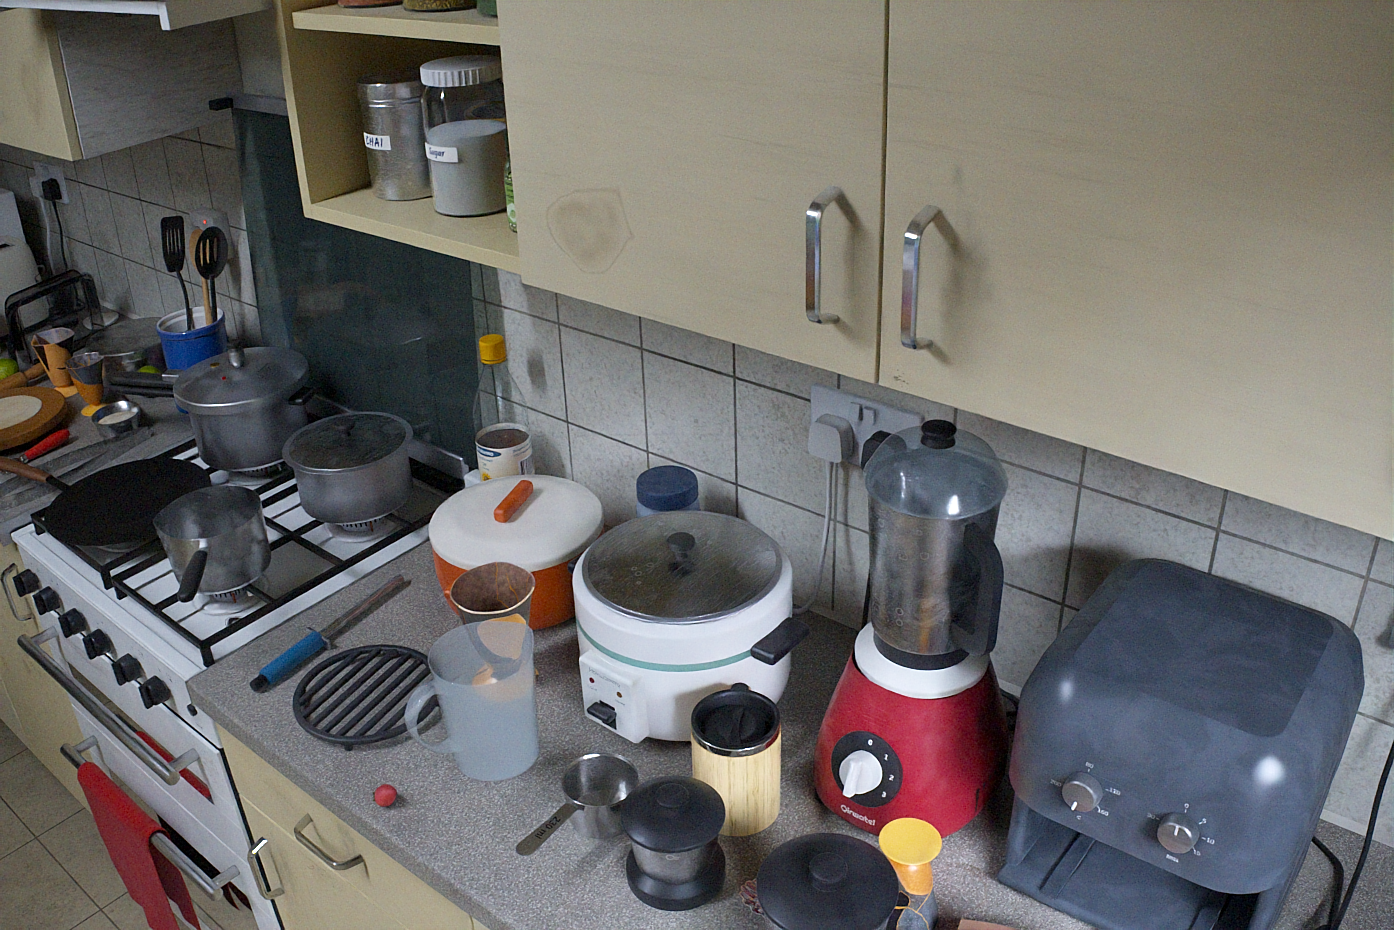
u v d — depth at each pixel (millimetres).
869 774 1151
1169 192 742
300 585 1626
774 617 1306
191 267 2307
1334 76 648
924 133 839
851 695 1187
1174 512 1184
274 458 1909
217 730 1533
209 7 1246
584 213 1086
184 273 2337
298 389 1897
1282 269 714
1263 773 869
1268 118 683
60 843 2418
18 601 1981
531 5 1025
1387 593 1066
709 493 1610
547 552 1493
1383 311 683
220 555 1574
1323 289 702
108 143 1786
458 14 1193
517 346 1745
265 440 1888
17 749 2679
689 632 1261
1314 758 881
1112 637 1004
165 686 1584
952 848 1197
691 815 1126
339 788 1299
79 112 1733
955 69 803
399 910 1363
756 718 1217
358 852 1368
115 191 2408
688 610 1275
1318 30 644
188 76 1859
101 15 1713
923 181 855
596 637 1309
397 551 1763
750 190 957
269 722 1397
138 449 2021
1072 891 1106
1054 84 763
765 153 933
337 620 1545
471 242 1246
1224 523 1152
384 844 1252
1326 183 676
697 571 1326
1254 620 1013
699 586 1305
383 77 1345
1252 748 882
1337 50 641
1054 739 968
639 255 1063
